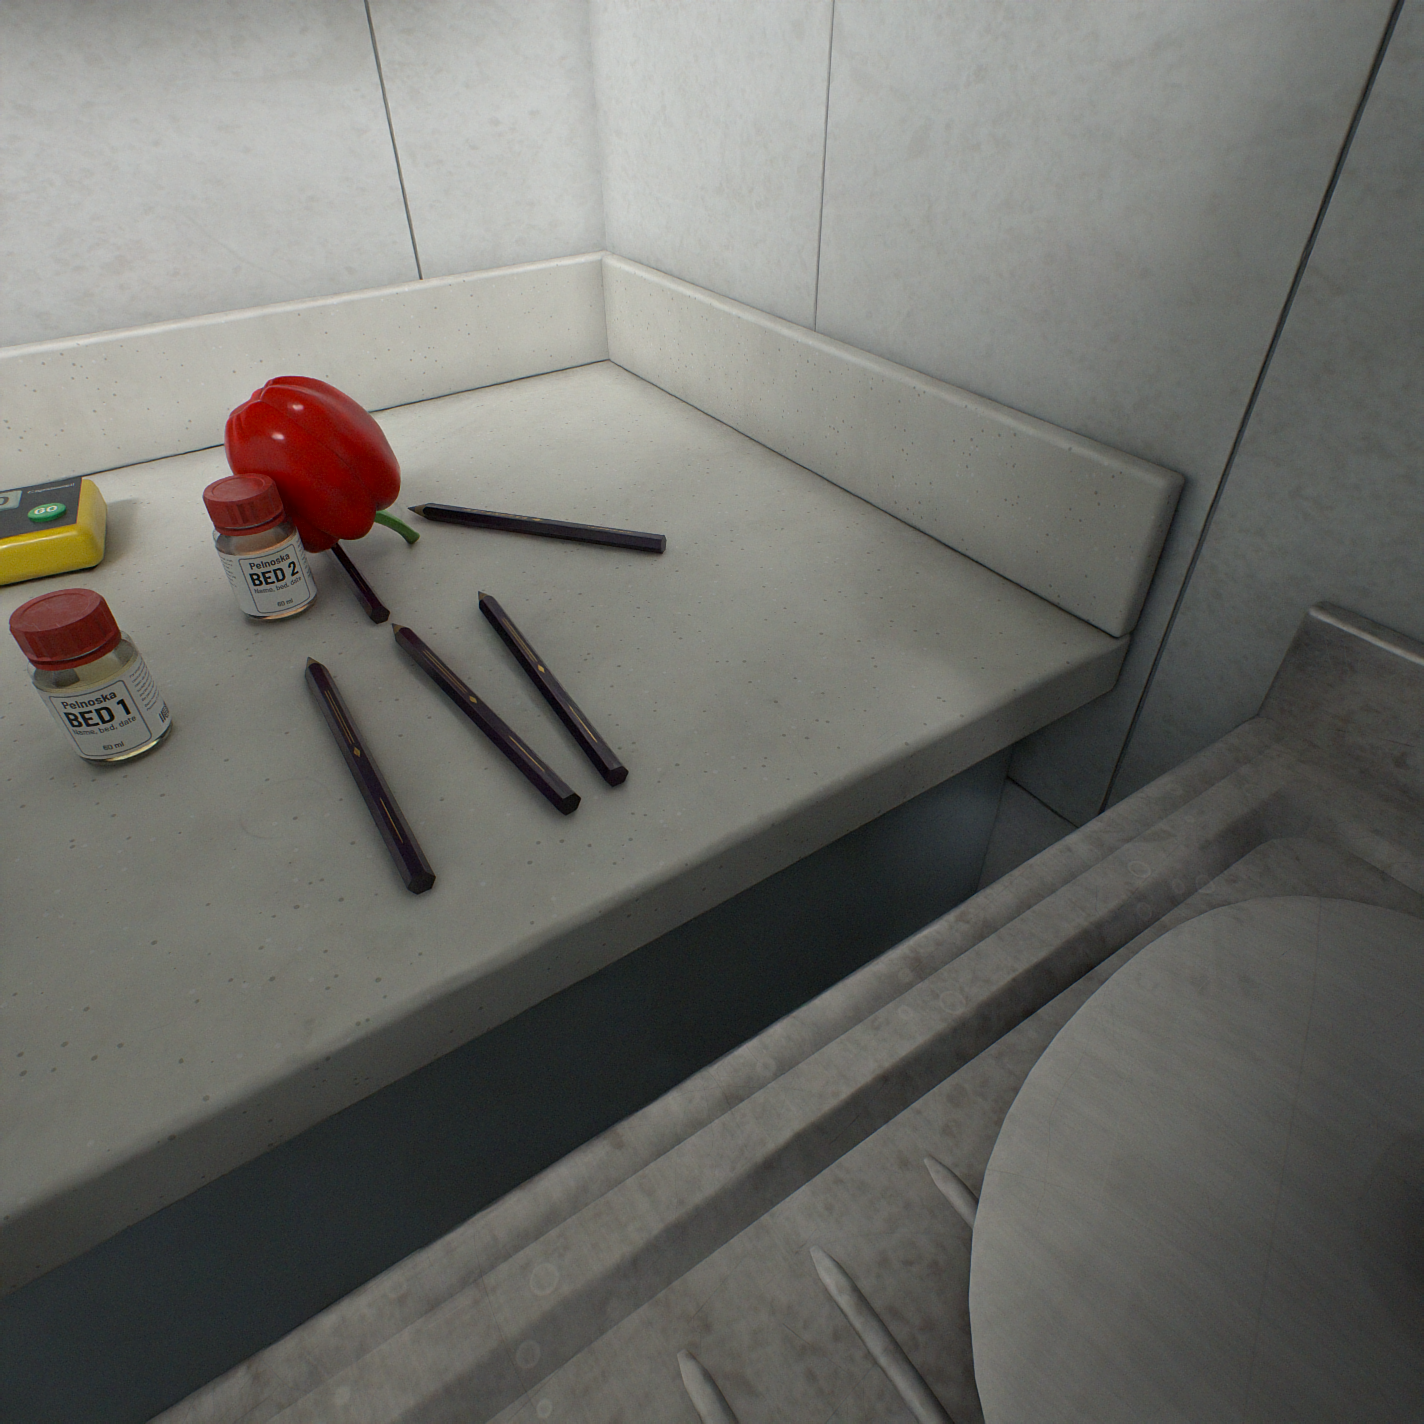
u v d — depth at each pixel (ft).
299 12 1.975
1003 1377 0.730
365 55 2.079
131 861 1.207
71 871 1.194
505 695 1.477
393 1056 1.060
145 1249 1.246
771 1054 0.977
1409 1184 0.809
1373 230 1.110
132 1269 1.252
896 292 1.780
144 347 2.082
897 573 1.764
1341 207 1.129
